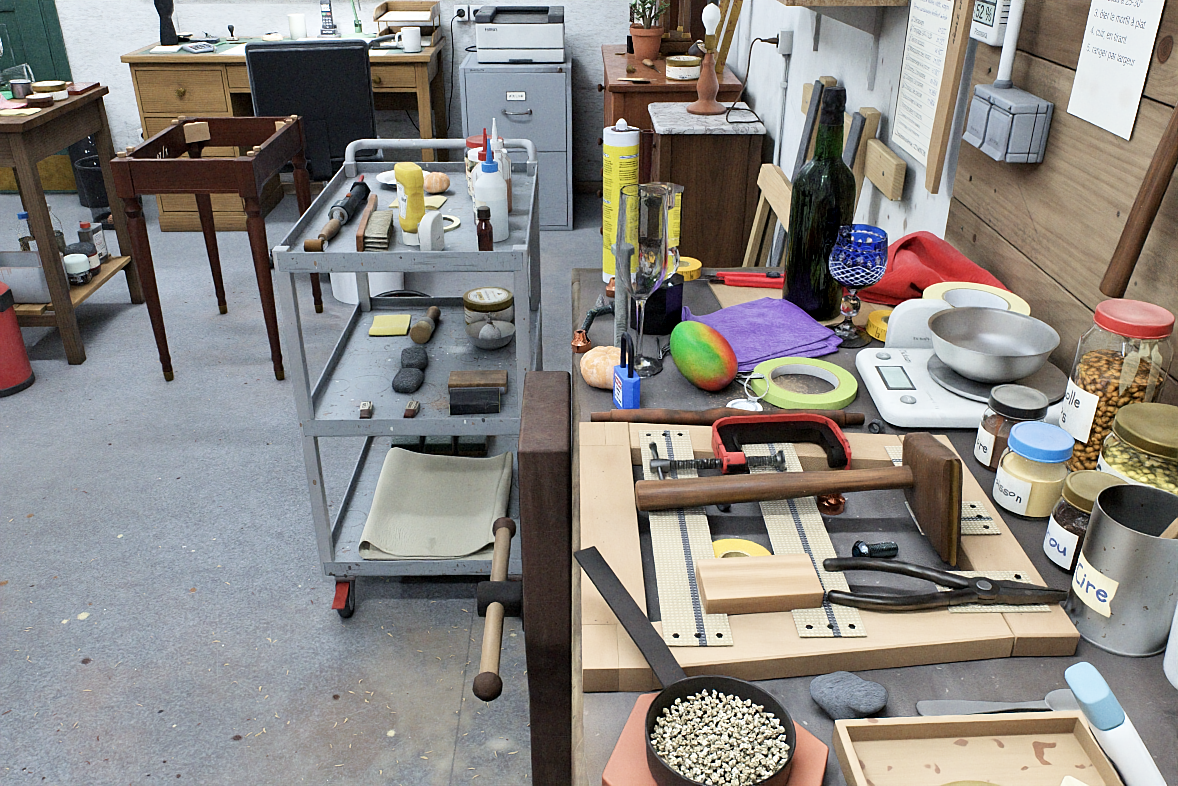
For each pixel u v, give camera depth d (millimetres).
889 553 848
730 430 979
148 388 3080
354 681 1952
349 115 3659
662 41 3820
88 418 2907
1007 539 840
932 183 1610
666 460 920
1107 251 1106
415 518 2227
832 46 2357
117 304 3692
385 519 2194
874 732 662
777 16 2990
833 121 1200
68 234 4424
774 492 853
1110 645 746
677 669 665
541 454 1023
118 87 4747
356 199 2053
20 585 2217
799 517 865
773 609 754
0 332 2961
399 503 2266
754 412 1047
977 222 1461
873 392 1095
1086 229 1151
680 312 1272
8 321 2981
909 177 1822
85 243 3421
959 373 1083
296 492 2556
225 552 2327
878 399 1075
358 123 3681
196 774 1748
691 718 646
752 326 1267
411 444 2468
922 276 1307
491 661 1115
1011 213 1349
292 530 2406
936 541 809
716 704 657
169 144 3141
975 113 1332
